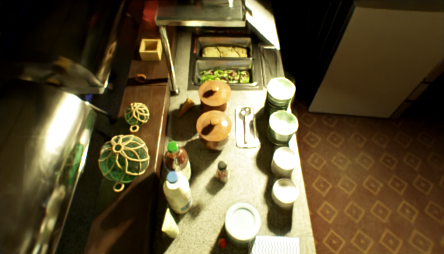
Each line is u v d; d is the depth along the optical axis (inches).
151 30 57.30
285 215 40.99
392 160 83.09
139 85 49.16
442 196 77.45
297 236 39.41
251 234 36.77
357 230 71.63
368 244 69.84
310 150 84.22
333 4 76.11
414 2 60.99
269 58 59.05
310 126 89.06
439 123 91.08
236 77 57.67
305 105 93.73
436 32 63.07
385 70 73.67
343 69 74.56
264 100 52.84
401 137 87.68
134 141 36.69
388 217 73.70
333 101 85.92
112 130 48.27
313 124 89.52
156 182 41.05
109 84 52.53
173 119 49.86
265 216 40.83
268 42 61.34
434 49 66.91
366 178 79.67
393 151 84.81
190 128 48.89
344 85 79.64
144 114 42.46
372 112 88.92
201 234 39.22
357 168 81.34
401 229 72.12
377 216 73.76
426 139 87.52
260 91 54.06
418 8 59.79
